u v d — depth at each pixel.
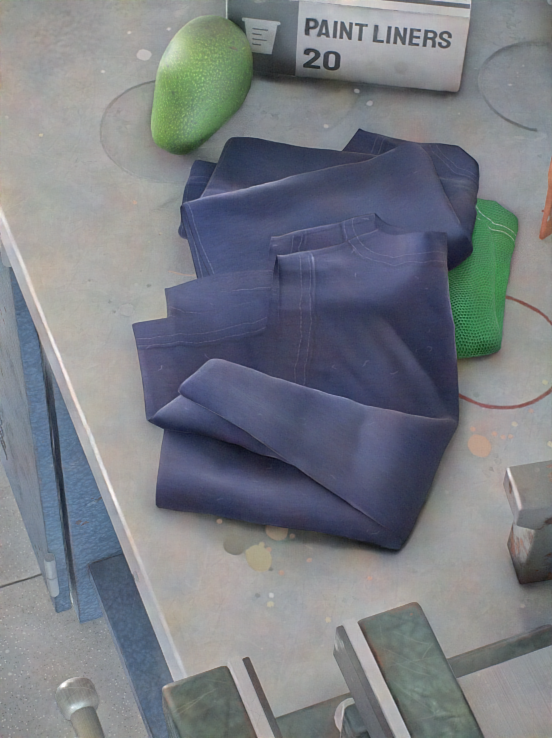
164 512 1.106
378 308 1.156
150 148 1.283
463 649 1.058
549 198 1.210
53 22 1.355
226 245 1.195
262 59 1.316
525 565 1.065
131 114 1.302
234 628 1.061
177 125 1.249
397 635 0.907
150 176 1.267
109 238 1.233
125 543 1.112
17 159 1.273
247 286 1.175
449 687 0.892
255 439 1.119
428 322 1.153
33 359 1.574
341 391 1.149
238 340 1.164
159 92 1.252
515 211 1.259
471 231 1.204
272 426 1.107
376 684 0.889
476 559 1.094
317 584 1.080
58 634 2.061
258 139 1.276
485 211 1.250
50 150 1.279
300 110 1.309
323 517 1.091
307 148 1.269
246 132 1.295
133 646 1.810
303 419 1.121
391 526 1.082
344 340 1.156
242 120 1.302
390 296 1.156
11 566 2.111
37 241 1.229
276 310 1.162
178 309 1.183
